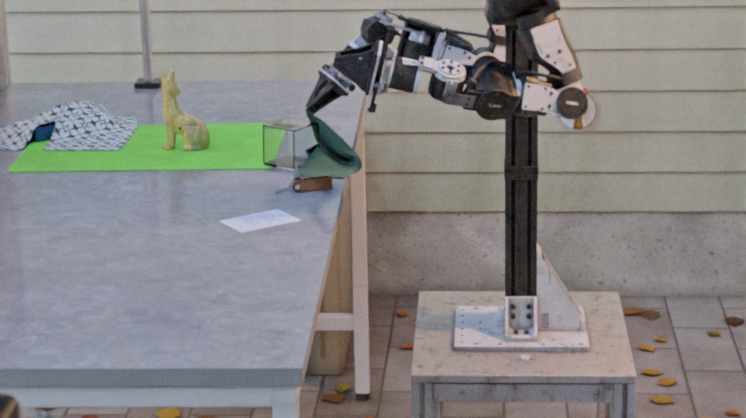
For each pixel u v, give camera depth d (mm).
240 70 4790
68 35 4794
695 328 4654
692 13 4661
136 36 4781
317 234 2928
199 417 4147
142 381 2380
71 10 4770
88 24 4782
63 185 3245
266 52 4773
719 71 4699
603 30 4688
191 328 2516
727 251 4850
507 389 3151
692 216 4828
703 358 4451
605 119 4758
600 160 4793
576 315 3304
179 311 2585
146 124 3678
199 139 3446
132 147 3491
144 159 3402
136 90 3985
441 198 4856
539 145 4795
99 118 3619
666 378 4313
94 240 2922
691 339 4579
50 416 1853
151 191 3195
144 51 3997
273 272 2745
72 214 3067
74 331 2515
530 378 3139
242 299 2629
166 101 3437
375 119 4803
